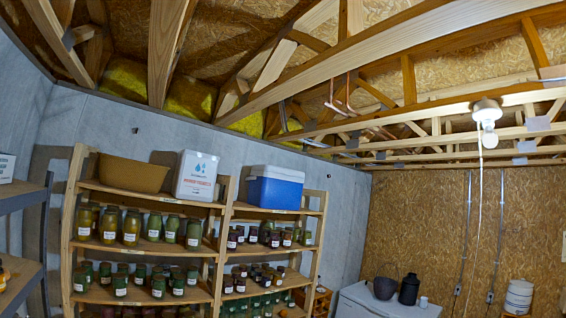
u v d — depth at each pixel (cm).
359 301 178.2
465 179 176.7
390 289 170.7
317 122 127.6
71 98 86.2
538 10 37.0
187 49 110.7
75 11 68.6
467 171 176.6
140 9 76.0
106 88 104.3
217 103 155.5
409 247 207.2
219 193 144.7
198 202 102.4
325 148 184.8
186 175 103.7
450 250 170.0
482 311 122.6
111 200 97.9
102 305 72.8
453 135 100.0
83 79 81.2
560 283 74.8
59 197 79.2
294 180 148.3
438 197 196.4
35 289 58.1
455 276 156.9
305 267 189.7
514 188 134.3
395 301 171.8
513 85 46.8
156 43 54.3
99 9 67.7
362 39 45.8
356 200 248.0
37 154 72.0
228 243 113.9
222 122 136.7
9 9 30.9
